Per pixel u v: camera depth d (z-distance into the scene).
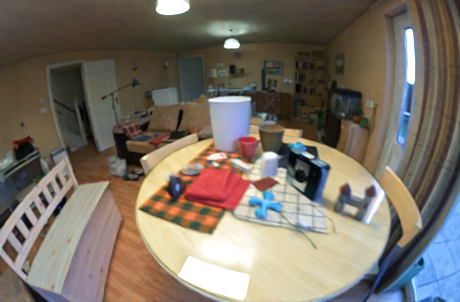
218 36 3.623
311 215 0.535
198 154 1.029
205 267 0.402
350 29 1.831
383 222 0.445
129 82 3.709
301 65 4.147
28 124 1.586
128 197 1.846
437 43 0.255
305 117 4.567
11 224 0.400
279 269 0.382
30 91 1.482
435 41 0.262
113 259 1.083
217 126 0.983
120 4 1.222
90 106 2.788
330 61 3.433
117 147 2.510
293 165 0.663
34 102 1.619
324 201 0.604
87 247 0.815
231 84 5.169
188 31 2.974
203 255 0.438
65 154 2.250
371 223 0.458
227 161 0.932
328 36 2.818
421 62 0.499
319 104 4.506
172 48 4.508
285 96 4.404
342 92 1.879
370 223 0.459
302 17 2.043
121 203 1.742
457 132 0.262
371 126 1.592
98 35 1.916
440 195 0.386
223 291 0.339
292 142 1.168
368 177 0.713
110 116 3.294
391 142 1.304
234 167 0.861
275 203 0.576
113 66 3.016
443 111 0.359
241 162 0.843
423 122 0.554
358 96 1.808
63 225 0.809
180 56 5.284
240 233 0.507
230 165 0.890
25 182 1.597
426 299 0.247
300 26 2.525
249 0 1.635
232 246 0.464
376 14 0.960
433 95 0.440
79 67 3.589
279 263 0.399
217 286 0.351
